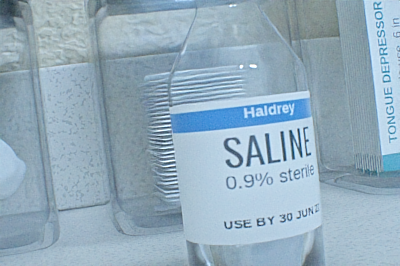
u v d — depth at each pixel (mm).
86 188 468
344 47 428
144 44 493
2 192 385
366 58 398
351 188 409
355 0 401
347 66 427
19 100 457
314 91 499
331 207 353
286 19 514
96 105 468
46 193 462
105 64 468
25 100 458
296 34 516
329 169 503
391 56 394
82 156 467
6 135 456
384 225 290
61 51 482
